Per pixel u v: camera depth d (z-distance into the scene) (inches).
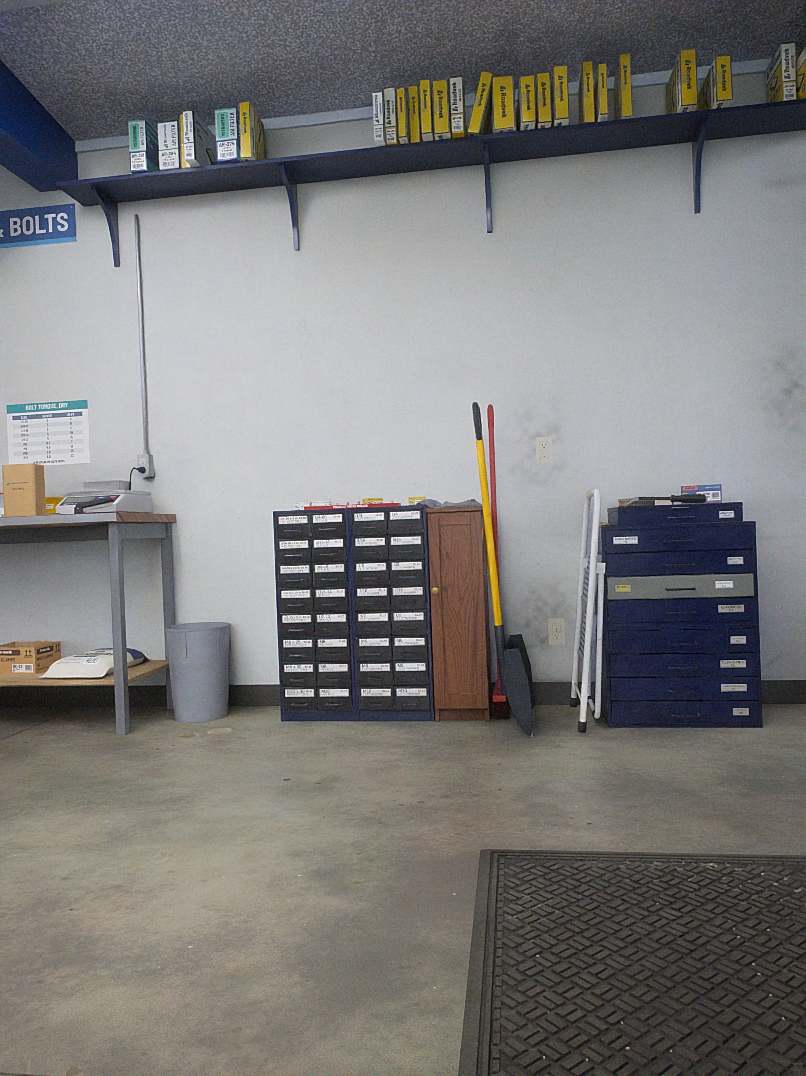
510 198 137.01
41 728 133.87
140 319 146.22
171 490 146.88
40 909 67.76
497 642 124.89
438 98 127.38
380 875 71.82
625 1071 44.73
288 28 121.67
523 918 62.52
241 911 65.97
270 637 144.38
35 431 150.65
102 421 148.74
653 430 133.93
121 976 56.88
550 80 134.02
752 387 131.50
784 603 131.17
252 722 132.34
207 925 63.83
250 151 133.05
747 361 131.57
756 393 131.42
